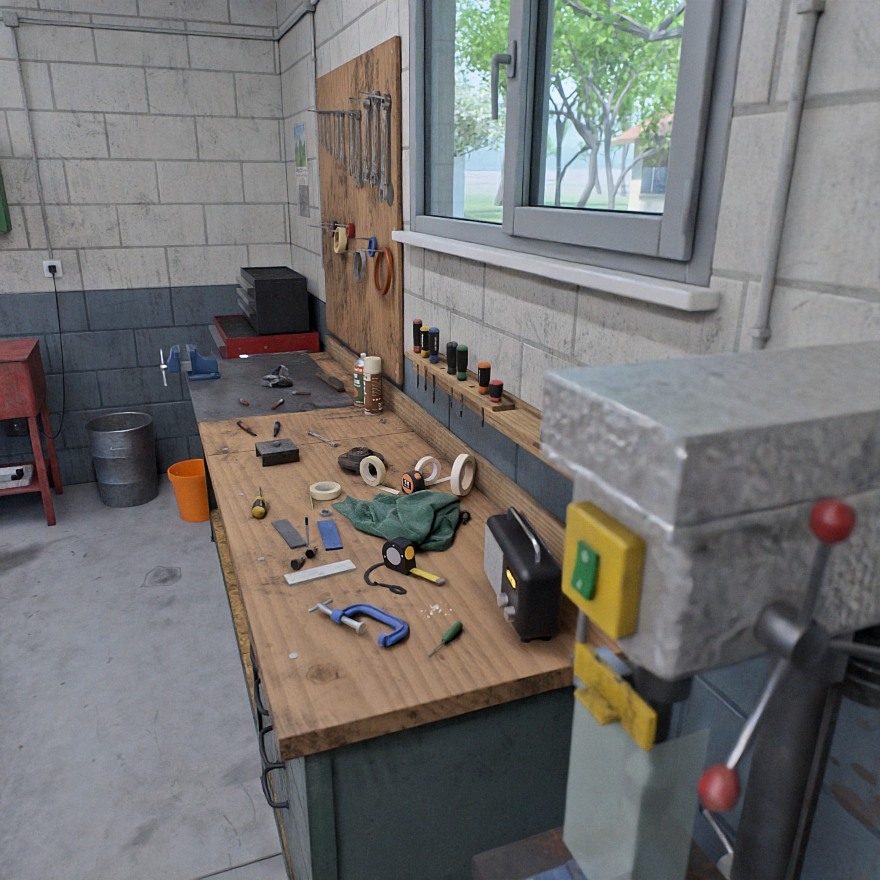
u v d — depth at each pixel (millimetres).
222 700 2530
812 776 817
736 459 534
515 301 1734
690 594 585
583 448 635
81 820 2054
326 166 3199
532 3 1507
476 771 1337
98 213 3903
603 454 607
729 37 1030
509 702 1301
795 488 567
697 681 1265
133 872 1901
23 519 3862
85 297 4011
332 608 1452
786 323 996
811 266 949
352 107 2724
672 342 1223
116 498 3986
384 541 1723
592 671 733
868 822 969
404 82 2247
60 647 2811
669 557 582
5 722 2422
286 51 3796
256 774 2216
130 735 2368
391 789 1276
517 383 1775
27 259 3853
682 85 1097
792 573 622
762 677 1118
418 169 2251
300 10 3403
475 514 1865
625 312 1334
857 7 848
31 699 2529
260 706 1548
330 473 2120
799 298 971
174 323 4221
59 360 4063
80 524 3811
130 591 3195
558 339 1569
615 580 612
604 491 612
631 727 678
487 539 1494
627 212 1315
